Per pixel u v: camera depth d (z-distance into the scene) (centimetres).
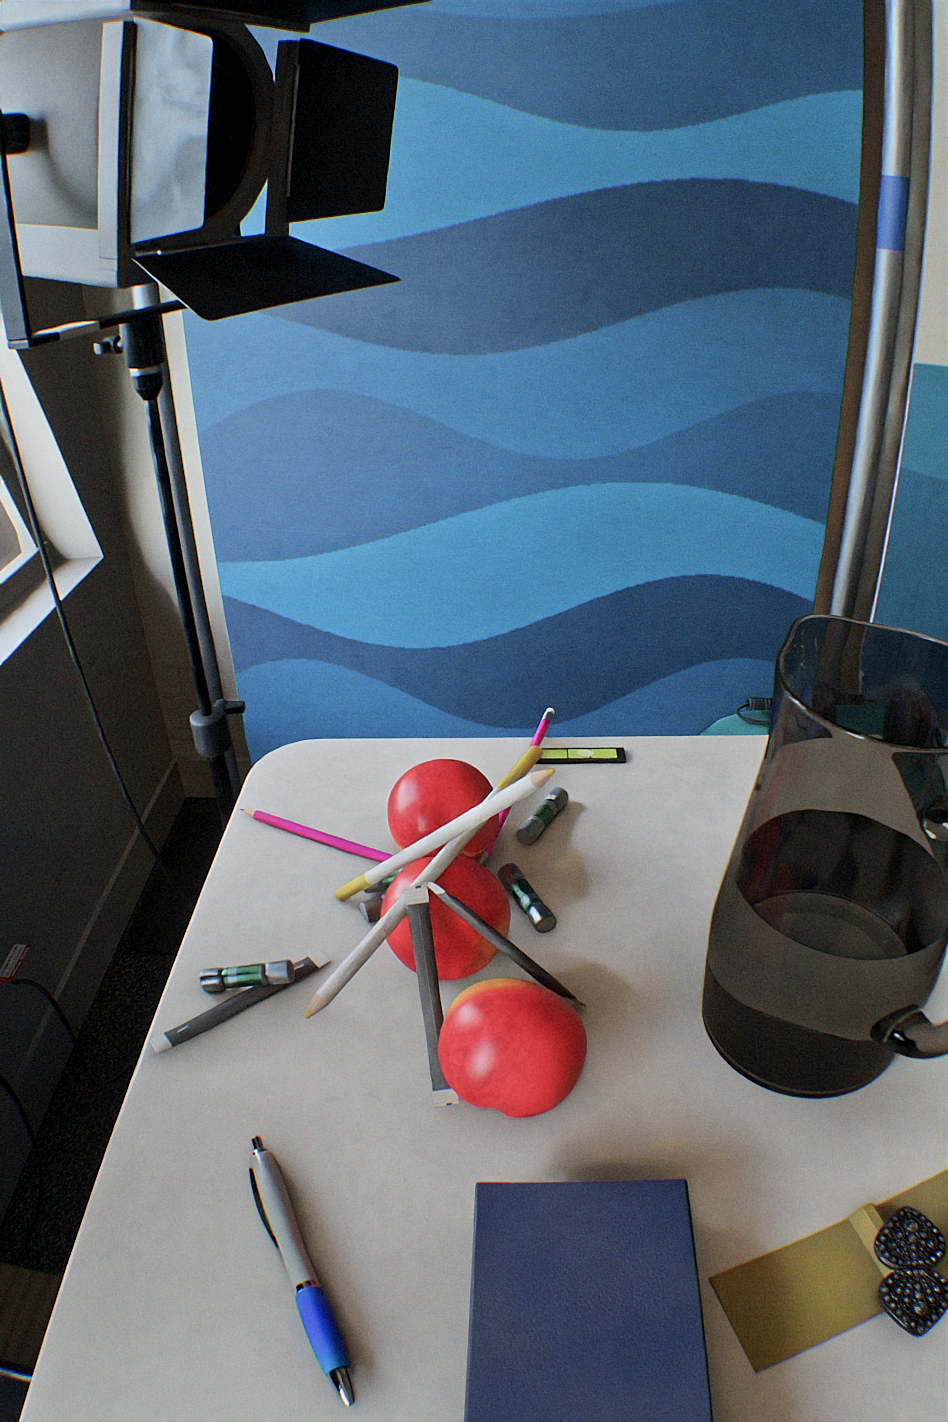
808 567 125.0
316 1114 41.1
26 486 87.9
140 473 151.2
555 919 50.9
